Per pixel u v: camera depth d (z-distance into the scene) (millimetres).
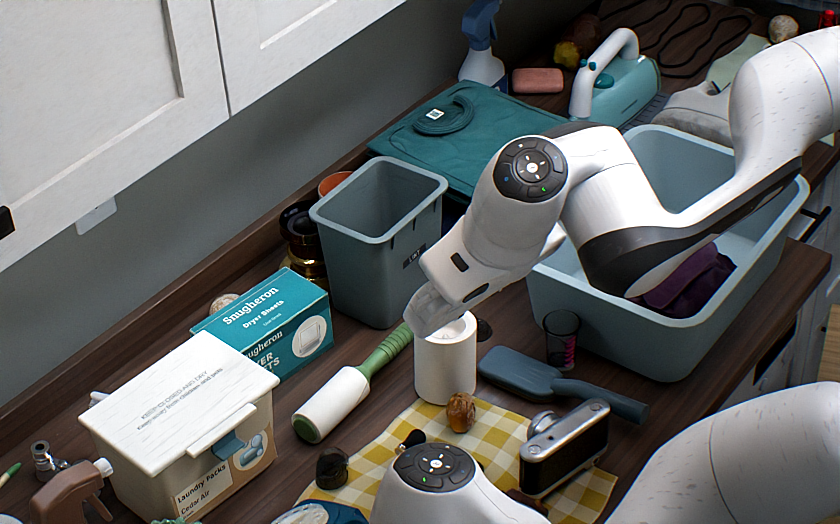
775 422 958
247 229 2011
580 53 2483
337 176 2062
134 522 1662
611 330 1724
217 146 2028
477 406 1739
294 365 1830
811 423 937
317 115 2175
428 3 2291
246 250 2006
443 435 1708
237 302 1827
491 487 1177
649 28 2589
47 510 1356
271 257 2047
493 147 2006
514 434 1690
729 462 974
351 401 1738
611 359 1762
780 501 949
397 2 1662
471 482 1161
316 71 2136
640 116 2351
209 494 1630
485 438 1693
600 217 1314
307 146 2183
